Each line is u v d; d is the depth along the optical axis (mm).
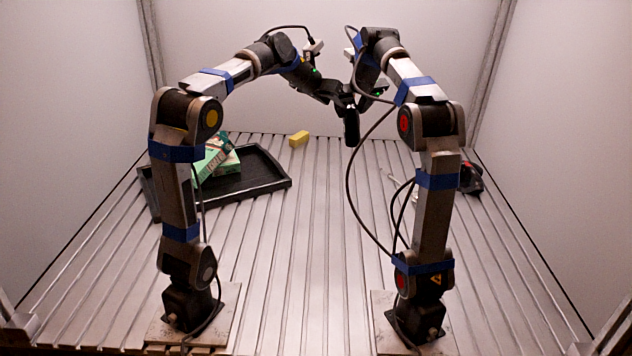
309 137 1461
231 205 1085
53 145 859
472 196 1179
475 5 1210
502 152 1213
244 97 1397
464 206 1133
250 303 807
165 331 730
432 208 624
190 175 608
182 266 678
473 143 1427
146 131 1321
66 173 910
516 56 1153
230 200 1085
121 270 870
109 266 873
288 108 1415
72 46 905
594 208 792
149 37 1260
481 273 909
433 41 1273
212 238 968
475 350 751
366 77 840
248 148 1331
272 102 1404
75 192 948
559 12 947
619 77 742
